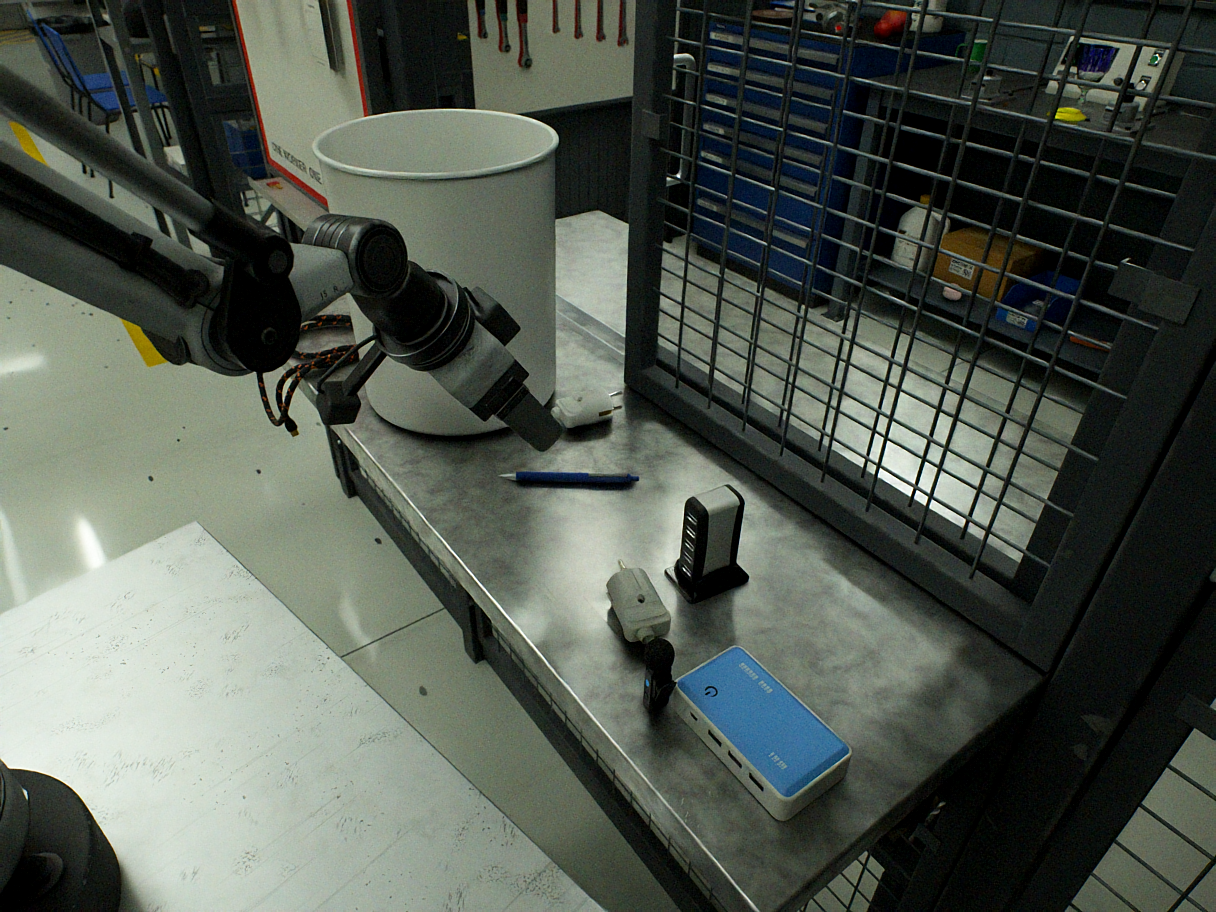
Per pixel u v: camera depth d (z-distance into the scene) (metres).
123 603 0.631
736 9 4.001
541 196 0.775
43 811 0.445
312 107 1.428
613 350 1.015
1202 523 0.490
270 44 1.494
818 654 0.637
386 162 0.884
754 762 0.530
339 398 0.567
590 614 0.668
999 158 3.210
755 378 0.982
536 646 0.640
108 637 0.603
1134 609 0.543
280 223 1.926
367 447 0.856
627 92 3.424
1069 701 0.609
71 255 0.344
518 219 0.759
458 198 0.716
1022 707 0.616
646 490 0.802
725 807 0.532
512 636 0.667
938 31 3.117
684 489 0.804
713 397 0.892
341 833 0.483
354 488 2.367
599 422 0.894
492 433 0.880
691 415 0.878
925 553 0.685
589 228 1.384
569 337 1.062
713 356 0.828
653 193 0.815
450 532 0.748
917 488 0.677
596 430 0.887
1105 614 0.561
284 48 1.441
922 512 0.726
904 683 0.615
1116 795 0.619
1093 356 2.706
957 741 0.575
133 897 0.453
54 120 0.292
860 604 0.681
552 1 3.038
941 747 0.570
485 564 0.714
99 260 0.354
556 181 3.637
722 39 3.252
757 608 0.676
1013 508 0.650
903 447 0.718
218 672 0.578
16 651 0.592
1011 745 0.685
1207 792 0.573
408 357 0.545
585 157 3.667
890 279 3.199
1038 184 3.124
